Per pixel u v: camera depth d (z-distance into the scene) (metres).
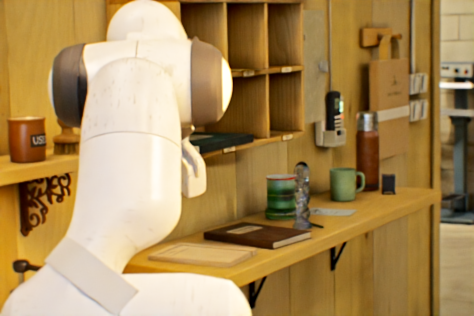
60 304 0.985
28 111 2.097
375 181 3.210
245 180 2.837
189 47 1.202
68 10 2.185
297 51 2.673
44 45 2.128
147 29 1.259
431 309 4.090
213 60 1.189
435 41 3.960
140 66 1.096
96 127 1.067
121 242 1.032
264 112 2.532
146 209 1.030
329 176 3.276
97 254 1.008
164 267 2.255
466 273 5.992
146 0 1.288
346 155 3.374
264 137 2.540
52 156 2.011
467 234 7.085
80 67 1.171
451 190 7.873
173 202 1.056
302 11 2.659
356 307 3.496
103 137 1.057
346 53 3.338
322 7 3.180
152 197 1.035
